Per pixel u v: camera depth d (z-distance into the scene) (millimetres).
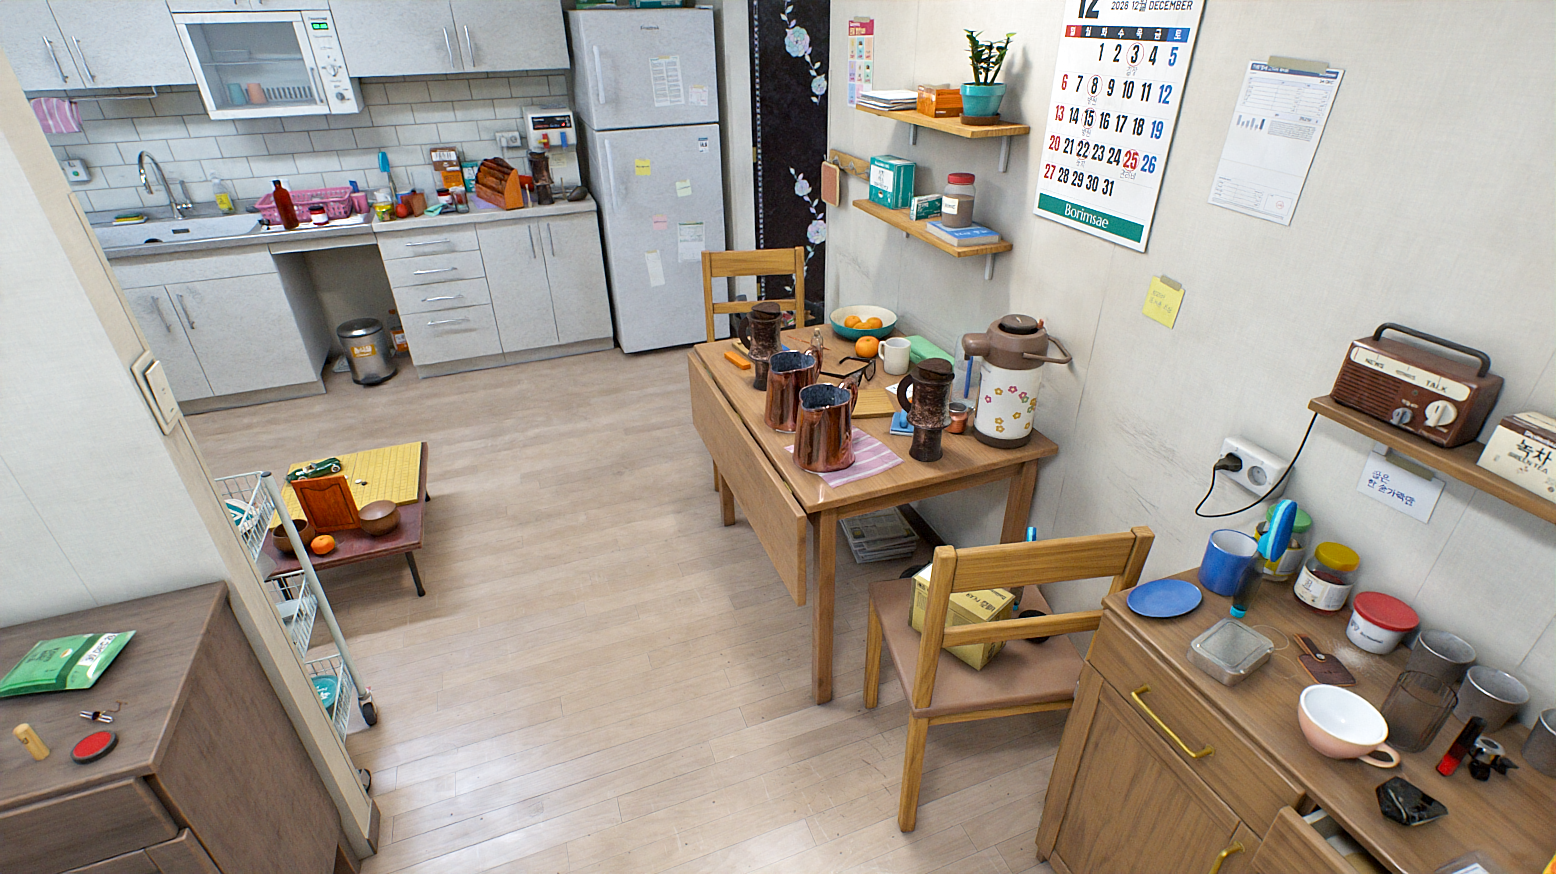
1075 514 1937
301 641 1757
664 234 3893
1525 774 1008
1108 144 1590
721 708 2096
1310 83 1188
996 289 2067
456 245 3683
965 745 1980
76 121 3196
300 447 3381
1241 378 1407
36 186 982
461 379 3973
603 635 2345
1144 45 1459
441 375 4020
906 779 1677
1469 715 1068
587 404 3703
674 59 3514
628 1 3938
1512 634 1077
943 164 2190
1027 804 1833
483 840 1774
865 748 1977
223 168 3653
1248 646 1175
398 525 2453
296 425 3561
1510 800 976
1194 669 1173
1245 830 1101
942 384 1723
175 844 1053
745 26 3556
